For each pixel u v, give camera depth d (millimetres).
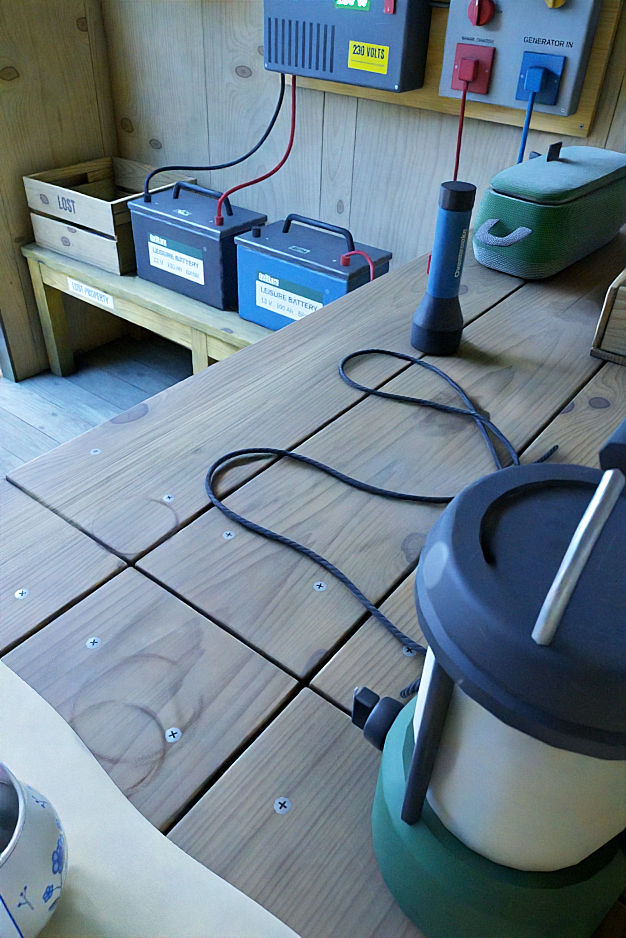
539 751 213
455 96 1482
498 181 831
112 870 311
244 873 313
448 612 206
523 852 246
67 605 432
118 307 1979
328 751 361
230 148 2005
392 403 630
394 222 1790
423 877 271
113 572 455
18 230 2124
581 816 227
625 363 698
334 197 1866
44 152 2092
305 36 1574
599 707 182
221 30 1841
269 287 1676
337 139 1780
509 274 880
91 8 2033
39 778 343
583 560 177
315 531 493
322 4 1515
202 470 543
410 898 287
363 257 1591
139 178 2199
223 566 462
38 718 369
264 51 1657
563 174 843
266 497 520
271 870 314
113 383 2348
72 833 323
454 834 268
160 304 1840
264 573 459
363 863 318
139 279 1963
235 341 1722
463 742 232
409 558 475
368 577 459
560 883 256
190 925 295
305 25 1561
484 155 1570
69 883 306
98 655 403
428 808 276
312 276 1580
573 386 666
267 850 321
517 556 216
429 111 1601
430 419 611
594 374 694
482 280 862
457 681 207
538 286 854
